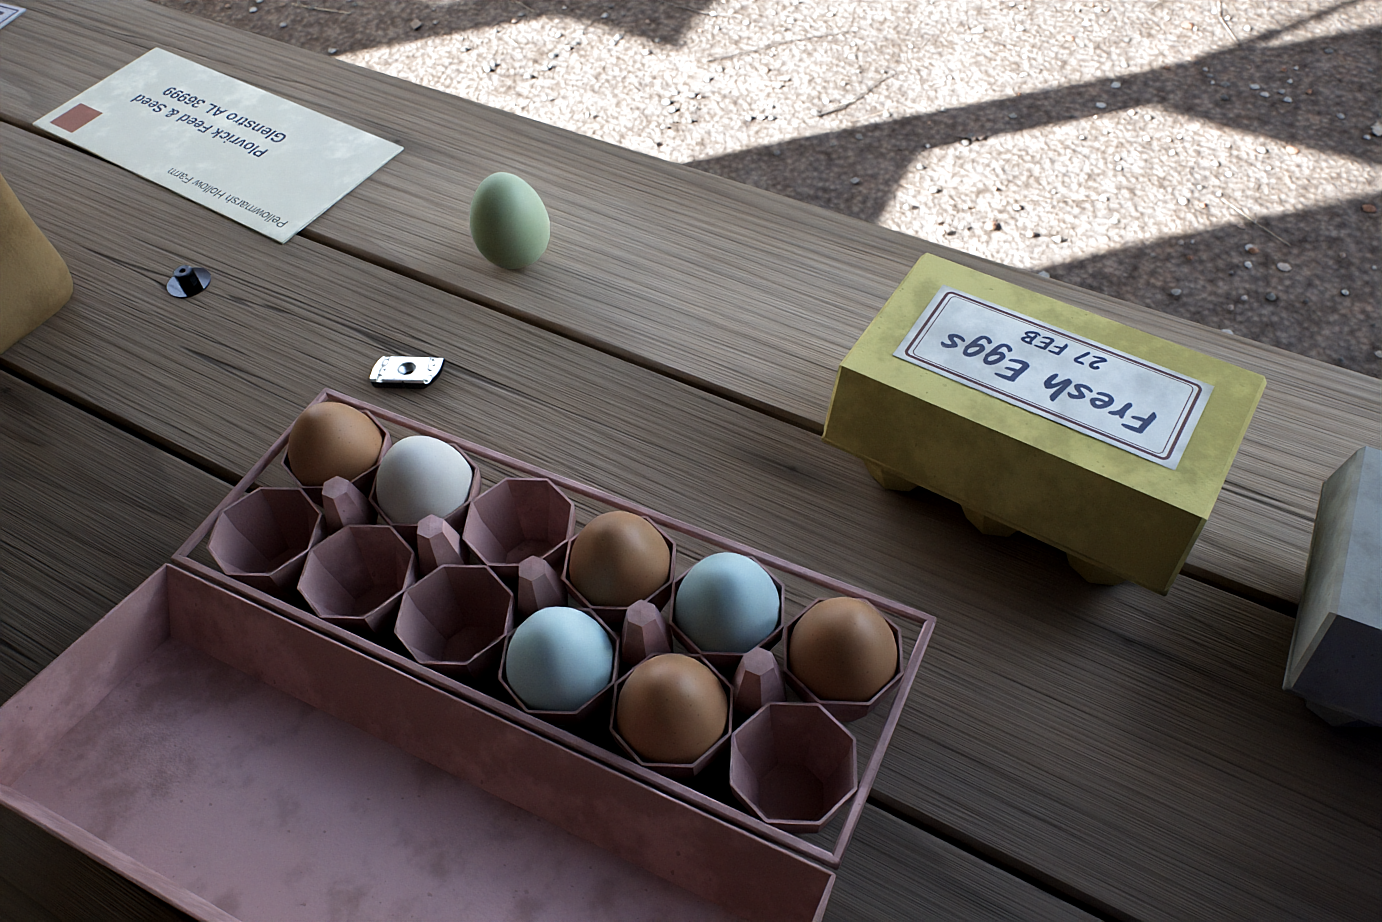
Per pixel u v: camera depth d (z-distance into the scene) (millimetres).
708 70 2304
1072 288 573
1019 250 1923
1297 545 469
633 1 2492
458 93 2307
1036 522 434
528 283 595
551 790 399
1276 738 416
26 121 715
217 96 720
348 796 411
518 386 548
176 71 741
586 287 591
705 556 437
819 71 2283
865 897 387
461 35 2437
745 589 403
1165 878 387
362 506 460
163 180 666
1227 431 419
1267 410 516
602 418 532
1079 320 459
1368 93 2147
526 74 2316
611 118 2222
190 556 493
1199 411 425
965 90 2217
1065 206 1981
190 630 456
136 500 514
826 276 588
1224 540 472
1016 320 461
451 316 582
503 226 566
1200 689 430
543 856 396
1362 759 410
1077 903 389
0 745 400
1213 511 482
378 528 455
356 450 468
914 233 1965
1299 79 2186
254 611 434
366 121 697
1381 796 401
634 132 2191
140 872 366
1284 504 483
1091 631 448
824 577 429
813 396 535
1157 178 2016
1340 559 383
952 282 477
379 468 457
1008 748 419
